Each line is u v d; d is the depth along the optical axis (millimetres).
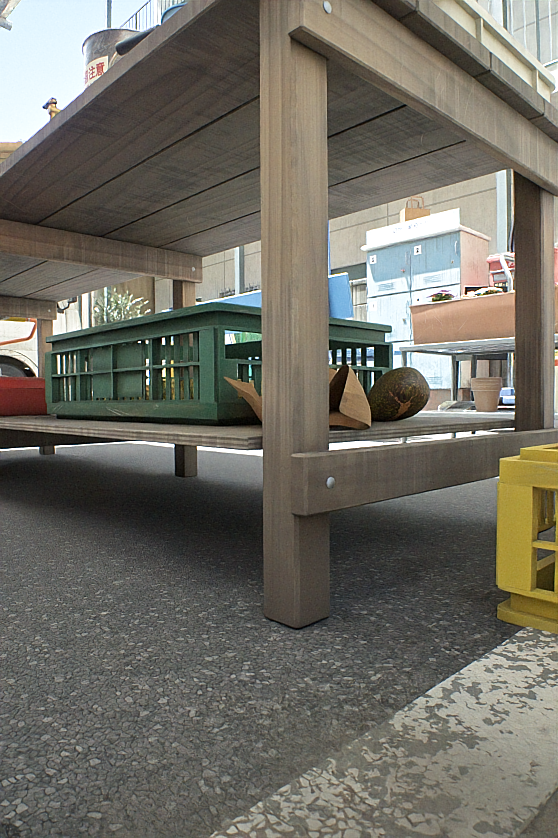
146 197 1042
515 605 507
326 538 515
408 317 4949
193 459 1499
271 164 498
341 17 489
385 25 532
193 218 1169
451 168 916
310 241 493
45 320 2118
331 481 487
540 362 831
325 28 475
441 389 4781
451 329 2289
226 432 583
